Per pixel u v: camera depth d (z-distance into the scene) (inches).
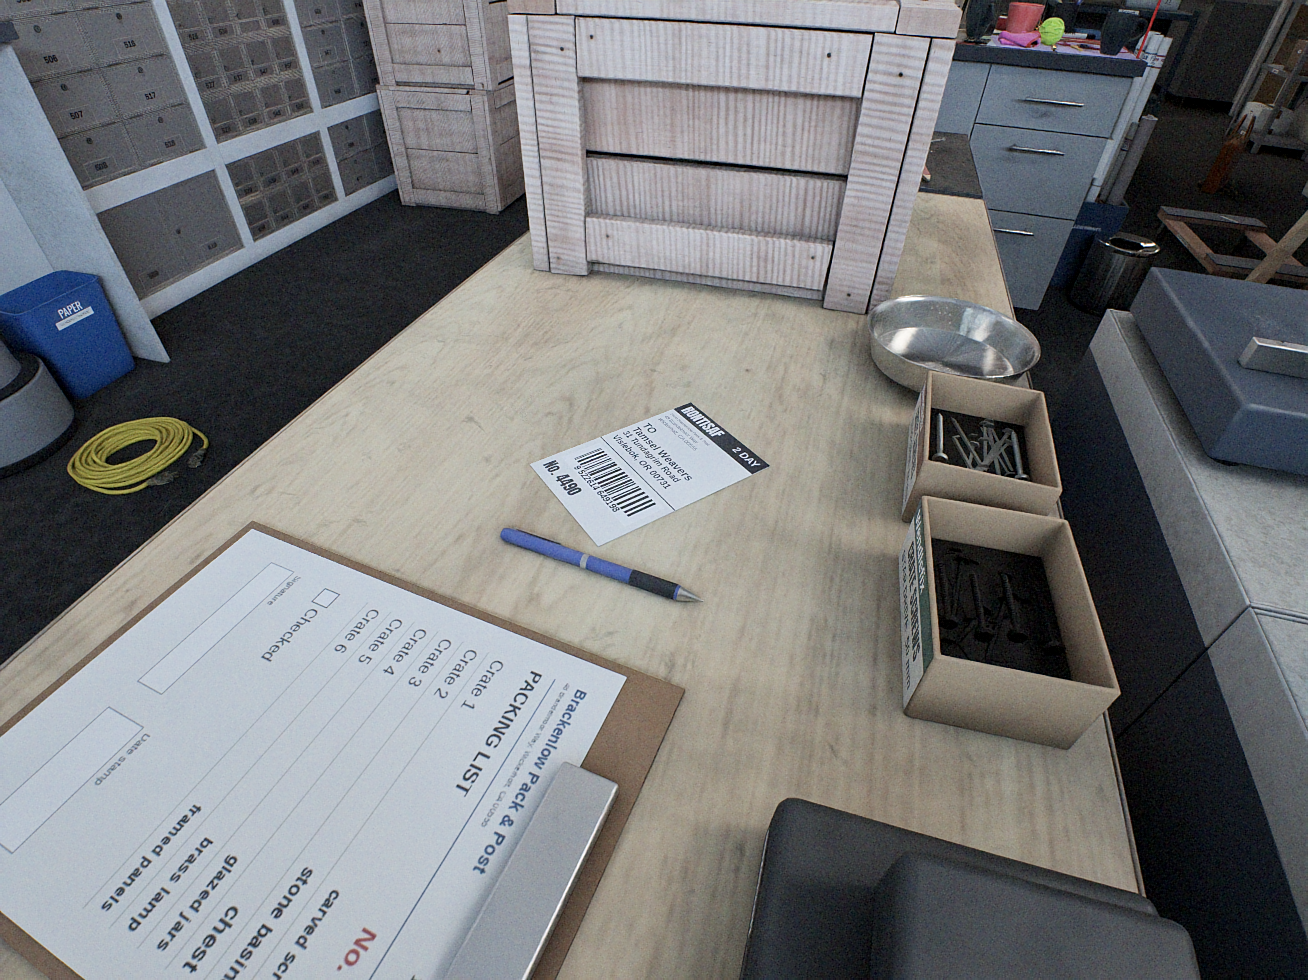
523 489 18.62
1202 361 16.92
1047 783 12.47
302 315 97.11
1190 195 152.44
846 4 20.56
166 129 91.91
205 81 95.79
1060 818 11.96
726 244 26.70
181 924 10.25
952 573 15.20
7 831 11.19
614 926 10.59
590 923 10.62
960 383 19.60
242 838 11.29
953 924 7.66
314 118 116.66
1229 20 215.63
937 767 12.70
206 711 13.10
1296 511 14.97
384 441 20.17
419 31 112.21
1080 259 106.00
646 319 26.44
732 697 13.81
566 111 24.92
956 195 40.18
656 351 24.53
